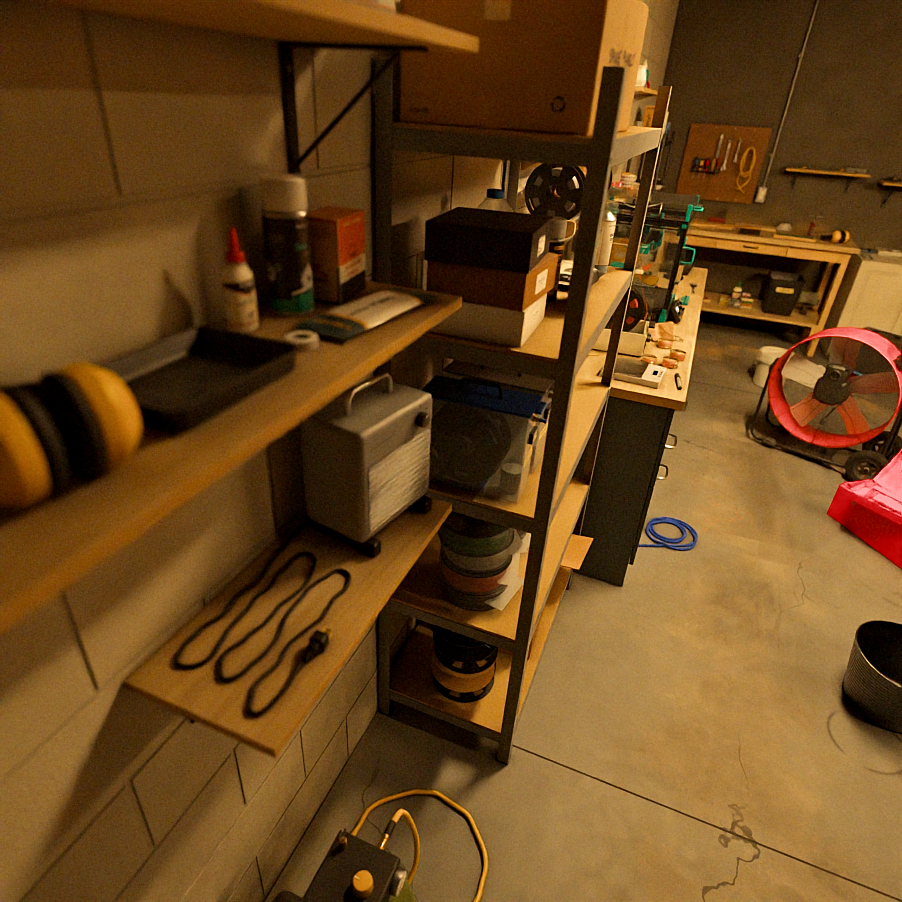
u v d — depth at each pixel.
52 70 0.588
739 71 4.937
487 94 1.058
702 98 5.111
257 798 1.345
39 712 0.750
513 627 1.638
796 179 5.115
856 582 2.660
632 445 2.252
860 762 1.915
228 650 0.920
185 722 1.033
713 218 5.396
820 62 4.723
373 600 1.034
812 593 2.584
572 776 1.827
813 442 3.548
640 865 1.623
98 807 0.887
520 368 1.238
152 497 0.499
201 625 0.959
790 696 2.120
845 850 1.682
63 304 0.655
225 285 0.801
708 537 2.887
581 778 1.823
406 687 1.917
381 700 1.948
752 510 3.101
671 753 1.909
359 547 1.135
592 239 1.071
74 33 0.599
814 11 4.587
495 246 1.163
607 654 2.240
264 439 0.610
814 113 4.875
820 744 1.963
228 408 0.639
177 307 0.803
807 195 5.135
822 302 5.447
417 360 1.602
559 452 1.289
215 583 1.026
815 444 3.524
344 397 1.115
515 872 1.592
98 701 0.838
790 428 3.590
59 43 0.588
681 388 2.169
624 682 2.135
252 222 0.897
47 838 0.811
